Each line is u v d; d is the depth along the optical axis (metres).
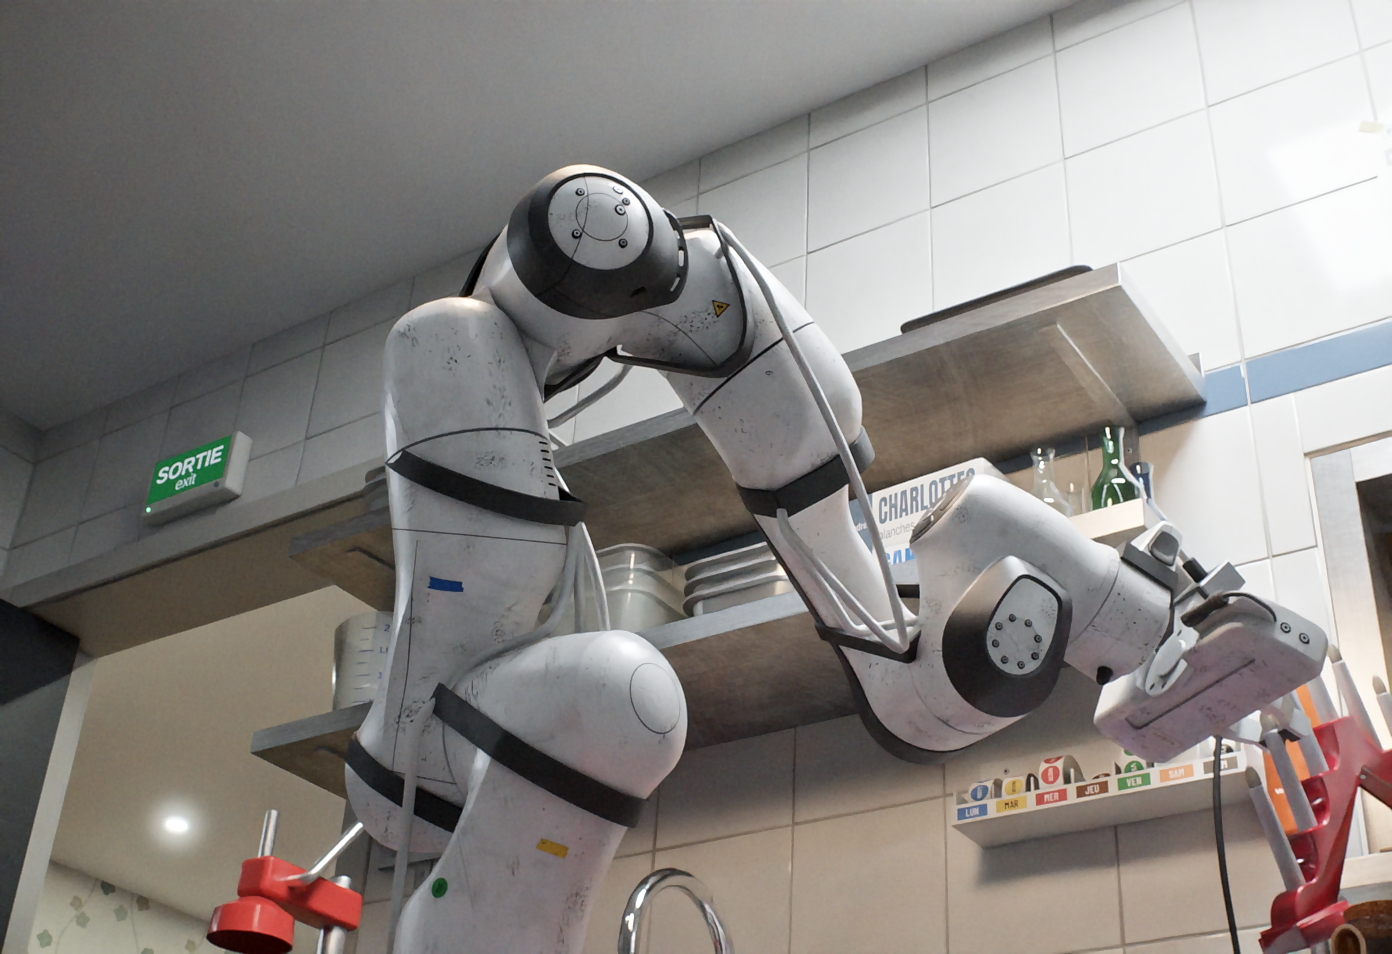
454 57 2.693
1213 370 2.110
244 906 1.895
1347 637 1.857
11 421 3.594
